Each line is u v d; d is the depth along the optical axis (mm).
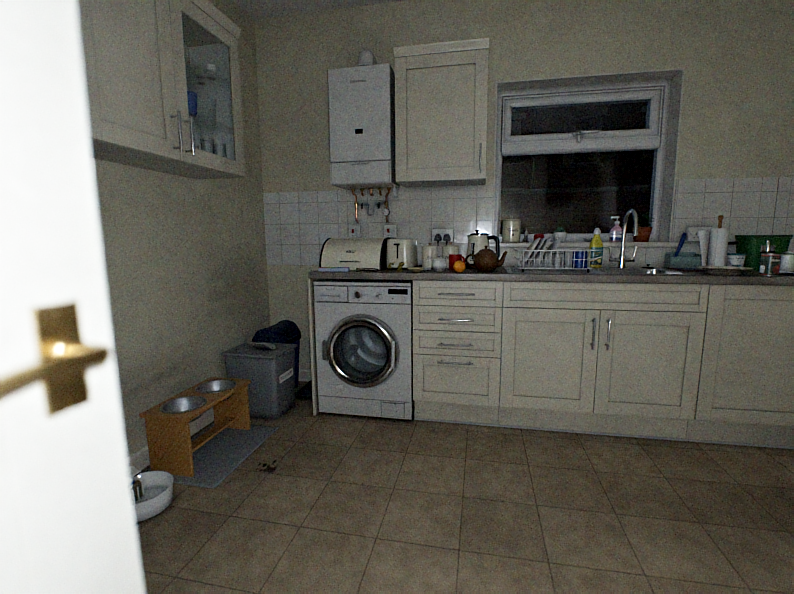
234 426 2332
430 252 2561
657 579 1272
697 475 1830
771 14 2197
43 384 357
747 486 1740
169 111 1657
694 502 1643
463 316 2232
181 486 1787
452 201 2699
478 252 2252
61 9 367
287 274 3031
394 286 2319
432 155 2395
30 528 351
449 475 1862
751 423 2005
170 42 1649
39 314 352
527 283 2128
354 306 2370
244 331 2779
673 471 1866
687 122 2360
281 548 1424
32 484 352
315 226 2930
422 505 1653
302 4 2611
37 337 351
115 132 1412
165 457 1865
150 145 1567
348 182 2525
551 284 2104
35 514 355
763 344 1949
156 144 1596
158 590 1247
